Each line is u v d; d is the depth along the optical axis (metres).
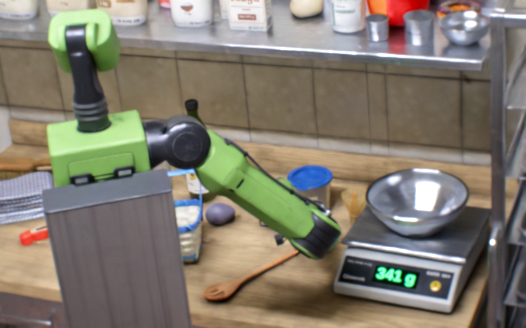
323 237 2.346
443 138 3.003
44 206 2.062
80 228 2.070
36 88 3.460
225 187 2.268
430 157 3.043
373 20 2.692
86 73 2.135
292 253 2.823
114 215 2.072
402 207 2.766
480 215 2.720
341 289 2.634
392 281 2.595
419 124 3.012
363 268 2.636
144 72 3.279
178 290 2.165
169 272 2.145
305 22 2.818
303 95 3.110
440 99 2.956
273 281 2.738
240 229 2.969
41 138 3.509
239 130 3.242
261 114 3.189
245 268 2.801
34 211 3.109
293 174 3.004
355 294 2.623
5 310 2.951
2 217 3.094
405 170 2.780
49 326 2.912
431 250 2.606
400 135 3.049
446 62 2.539
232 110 3.221
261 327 2.596
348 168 3.129
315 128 3.142
